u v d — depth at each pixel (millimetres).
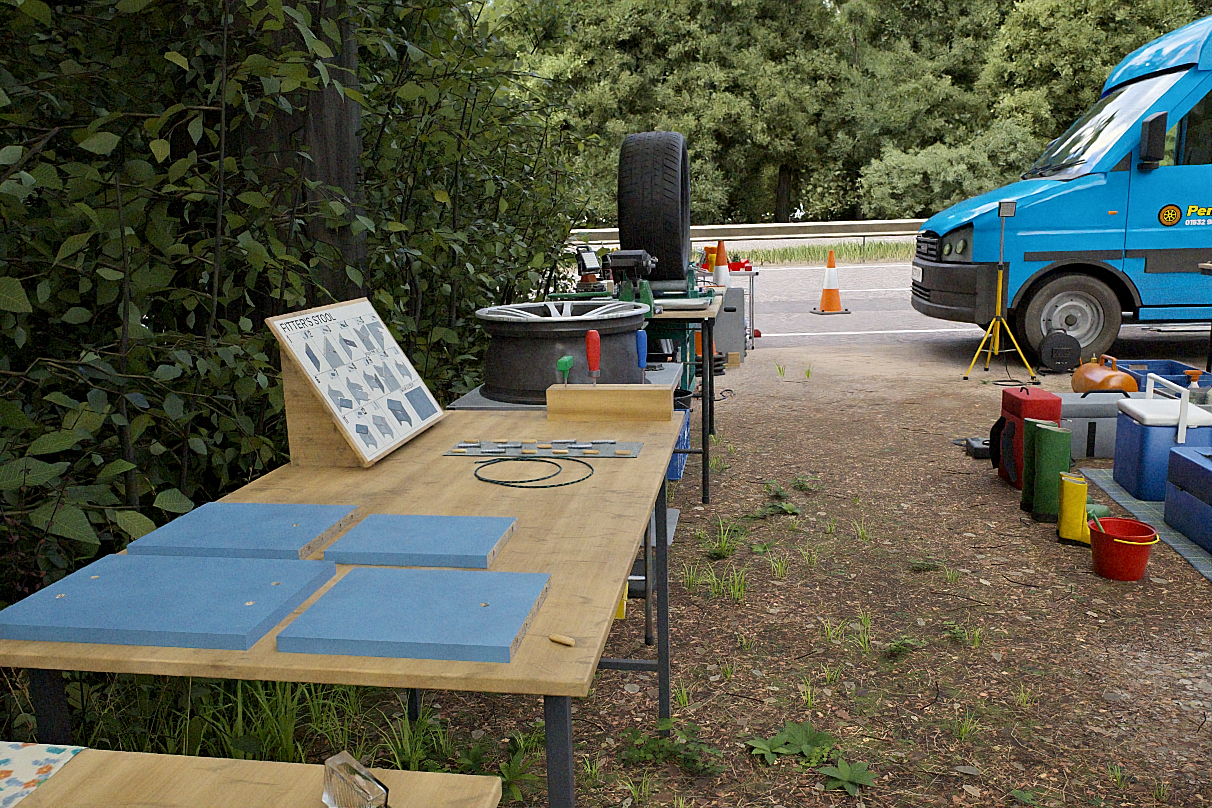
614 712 2334
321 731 2062
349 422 1724
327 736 2053
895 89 33184
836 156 35015
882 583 3091
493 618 1018
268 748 1974
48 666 1008
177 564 1214
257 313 3188
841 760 2058
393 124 3468
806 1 33688
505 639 966
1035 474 3732
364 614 1039
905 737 2184
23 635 1042
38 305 2035
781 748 2143
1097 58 30121
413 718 2325
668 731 2222
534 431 2002
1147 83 7444
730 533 3374
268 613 1050
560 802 1030
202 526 1367
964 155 30112
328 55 2540
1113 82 7952
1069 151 8542
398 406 1937
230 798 740
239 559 1225
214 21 3016
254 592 1112
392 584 1123
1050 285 6969
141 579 1165
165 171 3124
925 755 2110
